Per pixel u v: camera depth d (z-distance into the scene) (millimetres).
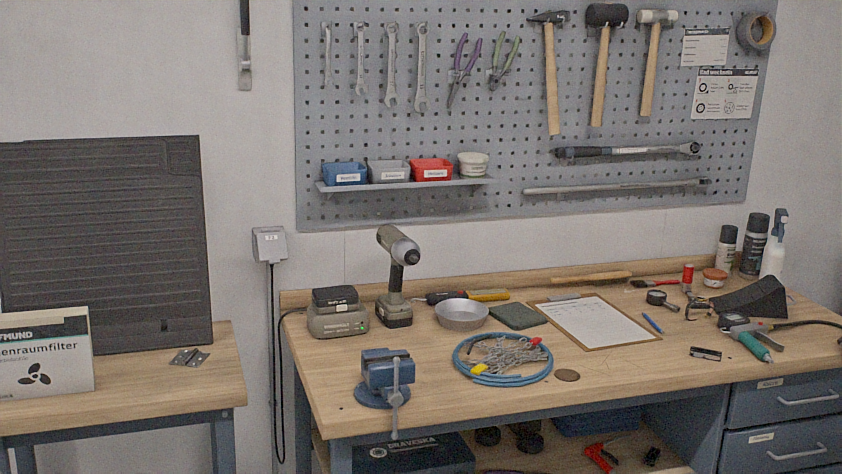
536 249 2461
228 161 2107
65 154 1961
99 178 1985
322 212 2211
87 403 1811
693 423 2225
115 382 1900
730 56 2431
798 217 2719
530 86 2273
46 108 1941
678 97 2423
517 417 1920
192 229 2056
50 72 1919
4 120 1923
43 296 1968
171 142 2036
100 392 1856
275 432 2288
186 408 1854
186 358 1995
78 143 1967
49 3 1873
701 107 2455
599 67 2269
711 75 2430
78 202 1975
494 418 1902
